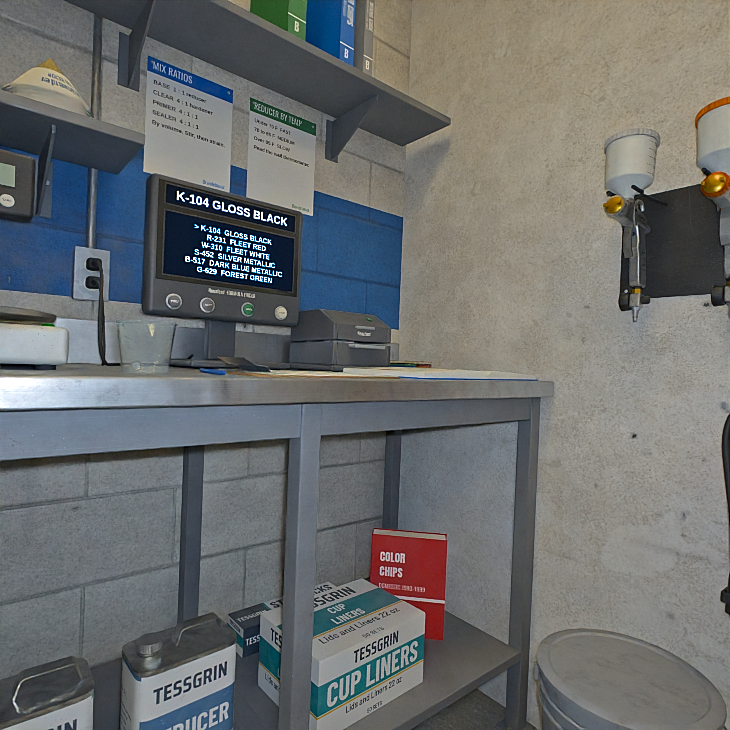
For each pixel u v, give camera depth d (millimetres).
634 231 1038
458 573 1501
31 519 1063
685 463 1039
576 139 1243
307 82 1316
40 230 1055
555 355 1273
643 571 1097
